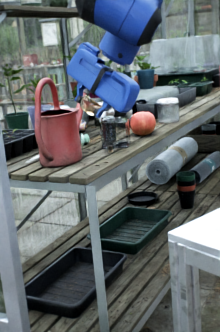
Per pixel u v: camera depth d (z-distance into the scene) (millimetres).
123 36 986
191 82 2523
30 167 1235
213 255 819
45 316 1450
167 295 2064
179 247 874
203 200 2341
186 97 2097
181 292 898
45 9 1594
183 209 2243
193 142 3081
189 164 3025
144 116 1485
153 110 1792
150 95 1973
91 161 1240
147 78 2224
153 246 1870
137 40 979
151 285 1575
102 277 1136
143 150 1382
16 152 1369
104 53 1094
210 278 2175
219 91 2495
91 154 1344
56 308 1436
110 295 1536
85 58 1137
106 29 992
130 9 950
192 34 3640
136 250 1810
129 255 1810
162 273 1648
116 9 950
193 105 2079
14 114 1696
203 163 2685
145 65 2486
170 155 2722
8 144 1318
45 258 1851
